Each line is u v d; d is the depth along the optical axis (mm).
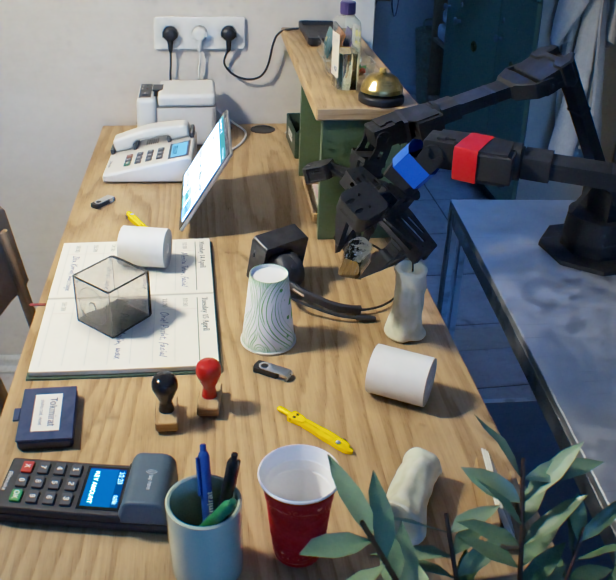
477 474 523
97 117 1910
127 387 978
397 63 4868
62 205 1993
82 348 1033
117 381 989
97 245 1308
